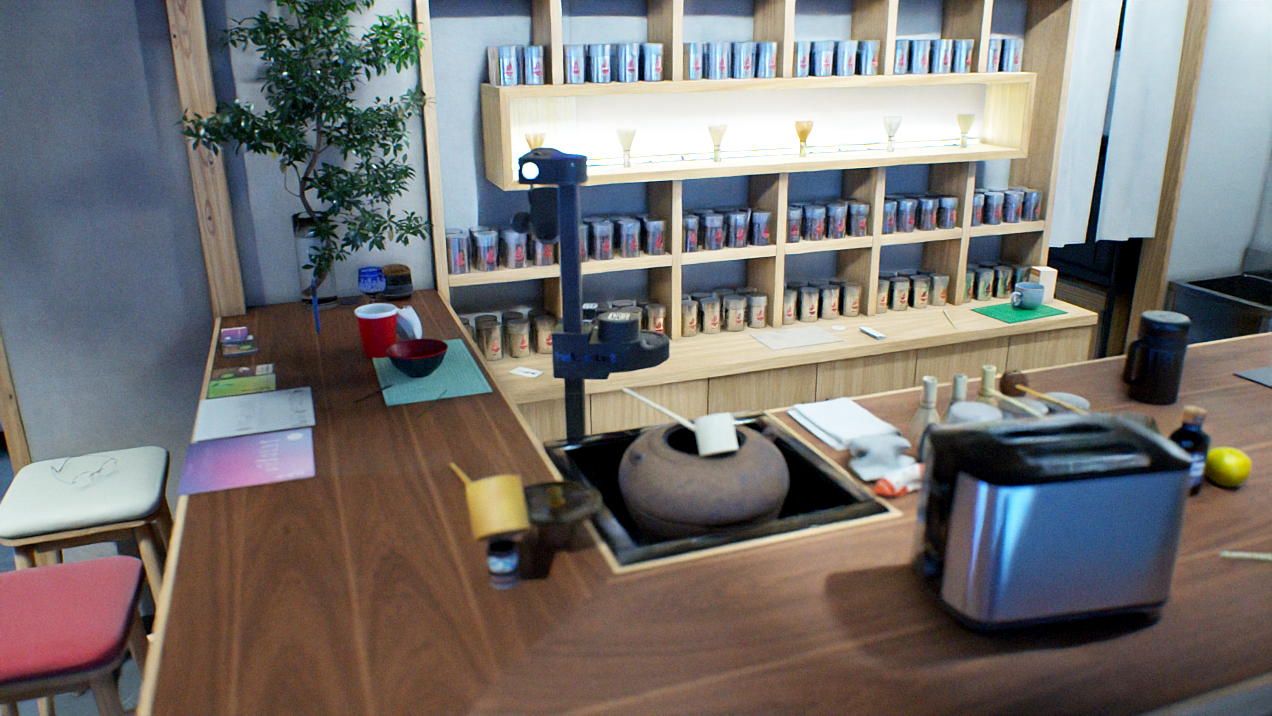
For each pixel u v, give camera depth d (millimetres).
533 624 1159
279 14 2343
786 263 3243
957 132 3247
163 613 1186
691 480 1411
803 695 1029
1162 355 1767
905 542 1333
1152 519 1092
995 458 1102
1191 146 3564
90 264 2370
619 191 2963
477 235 2663
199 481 1536
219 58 2328
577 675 1066
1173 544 1110
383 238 2385
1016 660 1080
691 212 3067
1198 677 1044
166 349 2493
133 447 2540
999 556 1072
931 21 3149
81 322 2403
